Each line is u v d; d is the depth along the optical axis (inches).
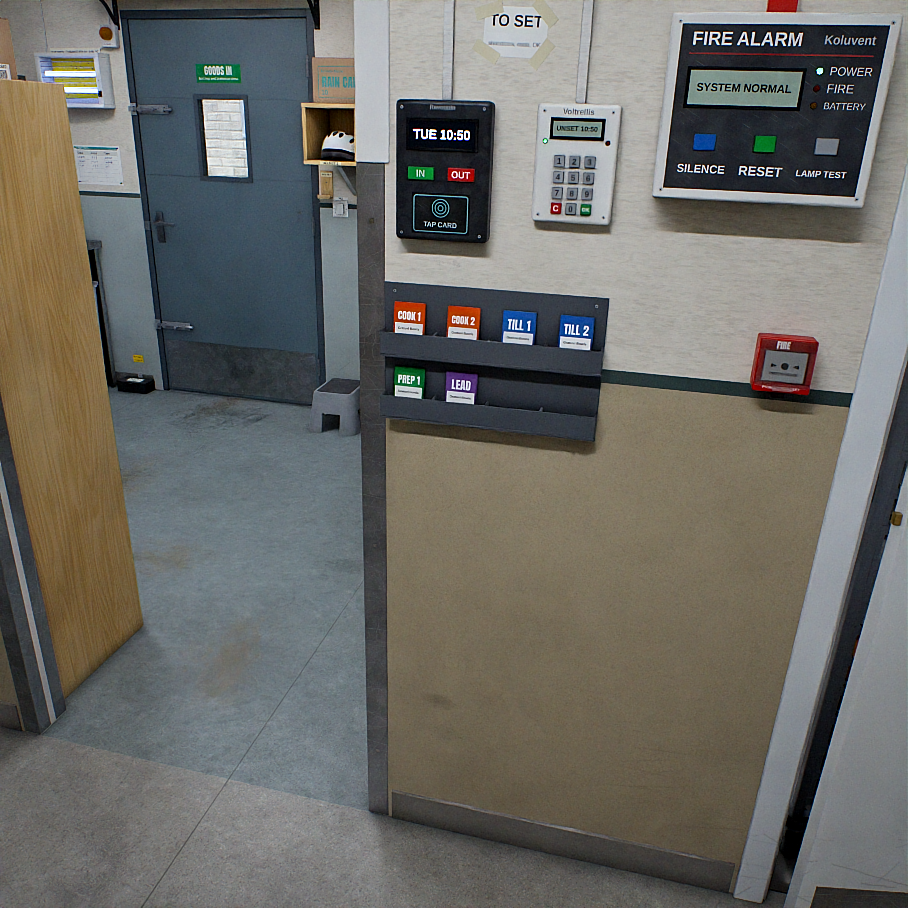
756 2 43.72
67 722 84.88
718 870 67.19
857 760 54.59
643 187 48.75
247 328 179.65
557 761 67.27
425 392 57.28
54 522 83.30
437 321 55.05
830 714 63.85
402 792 73.01
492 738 68.07
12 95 71.06
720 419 52.95
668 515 56.43
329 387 168.98
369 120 51.04
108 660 94.92
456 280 53.83
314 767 80.09
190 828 72.60
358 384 171.55
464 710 67.66
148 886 66.88
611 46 46.29
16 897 65.43
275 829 72.83
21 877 67.20
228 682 91.90
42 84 74.34
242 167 271.44
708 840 66.49
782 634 57.71
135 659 95.27
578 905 66.49
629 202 49.27
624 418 54.56
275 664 95.26
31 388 77.81
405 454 59.80
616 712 63.89
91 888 66.49
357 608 106.92
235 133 267.57
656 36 45.54
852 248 47.15
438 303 54.54
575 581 60.29
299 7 150.98
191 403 182.75
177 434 164.38
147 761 80.08
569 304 52.36
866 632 51.58
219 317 180.35
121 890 66.43
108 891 66.29
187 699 88.95
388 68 49.61
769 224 47.78
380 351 55.70
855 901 59.76
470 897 66.92
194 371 187.30
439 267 53.78
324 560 118.48
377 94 50.32
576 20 46.23
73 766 79.10
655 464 55.24
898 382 48.86
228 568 115.50
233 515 131.17
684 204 48.53
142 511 131.50
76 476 85.85
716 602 58.05
